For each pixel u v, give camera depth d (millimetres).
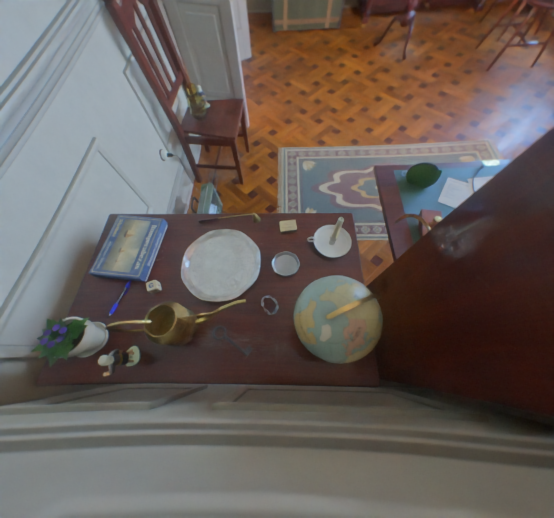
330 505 177
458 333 522
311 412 549
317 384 658
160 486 232
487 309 452
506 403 425
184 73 1589
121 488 232
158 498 183
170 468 267
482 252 462
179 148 1789
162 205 1533
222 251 831
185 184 1852
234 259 816
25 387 754
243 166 2051
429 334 619
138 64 1224
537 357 376
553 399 360
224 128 1584
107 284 807
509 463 318
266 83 2569
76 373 690
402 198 910
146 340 722
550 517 211
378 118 2267
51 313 818
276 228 886
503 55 2569
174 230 895
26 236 746
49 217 812
